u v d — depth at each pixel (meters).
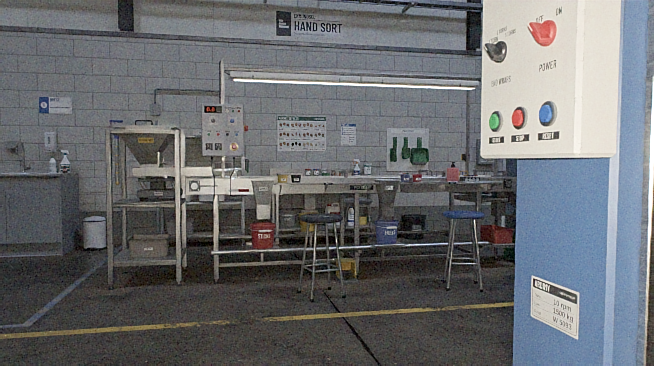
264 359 2.537
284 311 3.353
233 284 4.088
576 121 0.665
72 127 5.866
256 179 4.116
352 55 6.528
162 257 4.093
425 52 6.728
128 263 3.931
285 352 2.631
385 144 6.684
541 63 0.735
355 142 6.593
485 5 0.890
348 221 6.198
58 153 5.848
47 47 5.767
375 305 3.499
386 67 6.634
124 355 2.585
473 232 4.069
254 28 6.246
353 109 6.567
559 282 0.802
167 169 4.052
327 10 6.428
